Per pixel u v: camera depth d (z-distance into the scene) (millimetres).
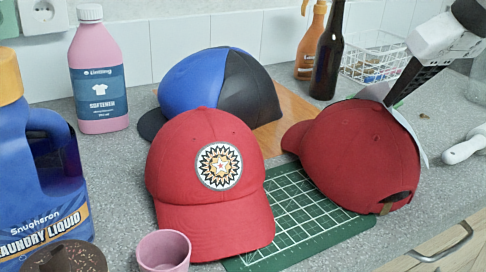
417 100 924
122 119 718
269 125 778
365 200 548
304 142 613
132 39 844
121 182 600
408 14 1266
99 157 652
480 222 824
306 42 936
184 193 483
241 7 958
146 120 747
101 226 520
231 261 479
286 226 536
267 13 988
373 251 511
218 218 478
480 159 718
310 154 589
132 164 641
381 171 533
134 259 477
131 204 559
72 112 777
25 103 377
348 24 1151
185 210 490
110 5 801
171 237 453
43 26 713
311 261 490
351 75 1034
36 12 709
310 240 517
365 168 536
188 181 480
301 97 900
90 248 390
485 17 409
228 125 515
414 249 688
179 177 484
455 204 602
